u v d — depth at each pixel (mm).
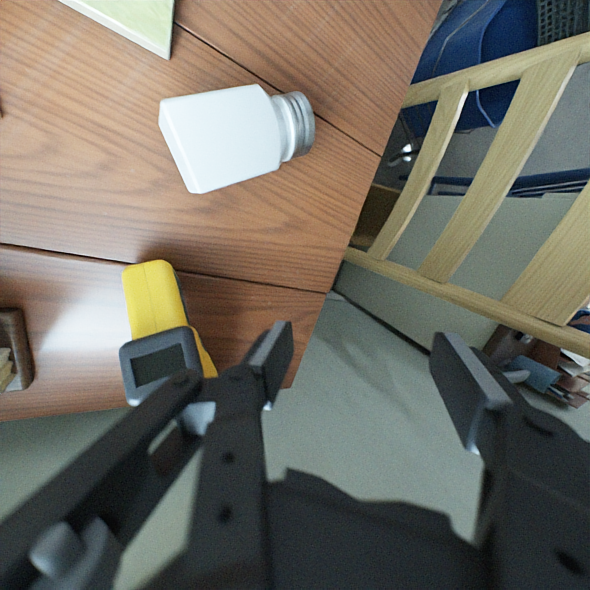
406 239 922
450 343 81
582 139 1733
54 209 143
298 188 204
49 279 156
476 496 336
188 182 144
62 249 153
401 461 355
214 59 145
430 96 429
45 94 123
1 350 149
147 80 137
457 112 390
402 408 481
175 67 139
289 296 250
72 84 125
